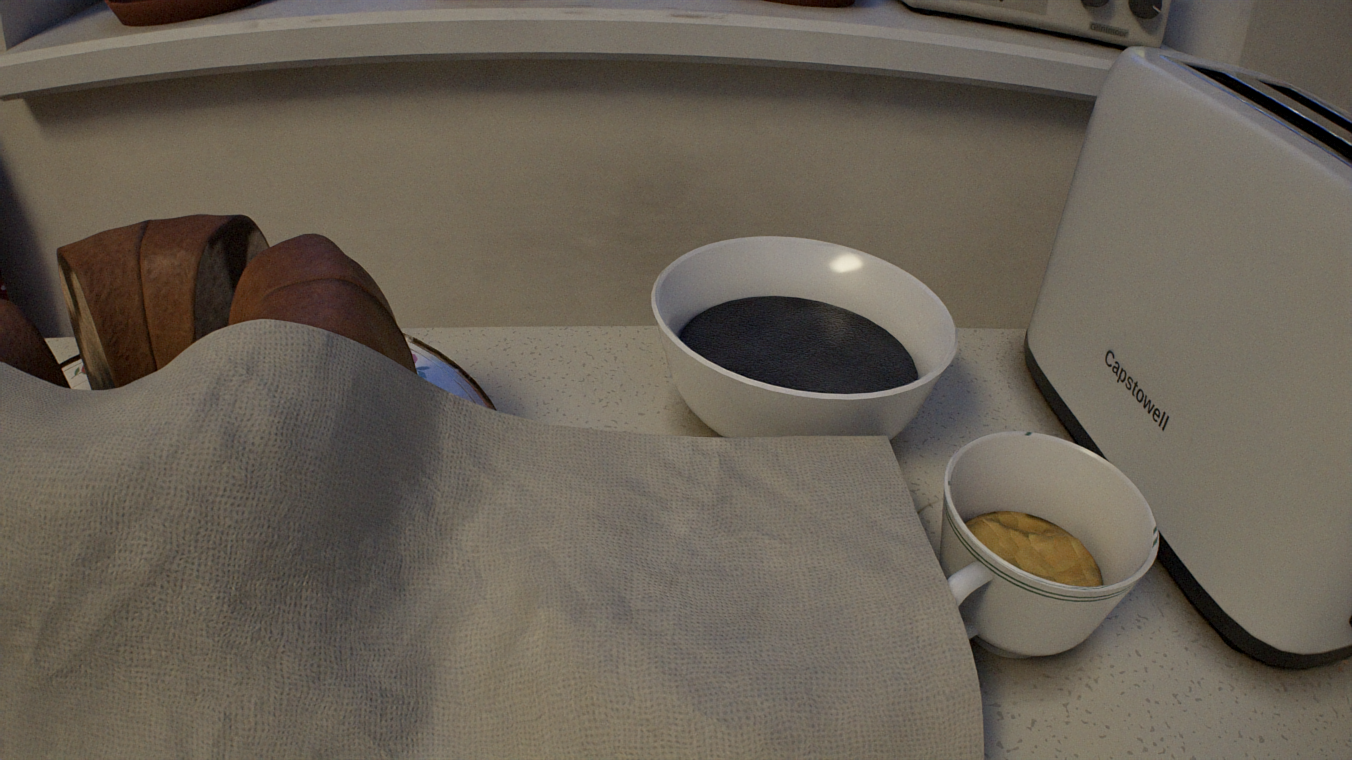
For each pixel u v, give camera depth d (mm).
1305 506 282
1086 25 588
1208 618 331
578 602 269
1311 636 296
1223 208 315
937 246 662
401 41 496
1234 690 308
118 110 512
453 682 269
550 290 642
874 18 557
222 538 227
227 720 225
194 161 544
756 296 467
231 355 246
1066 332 438
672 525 307
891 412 363
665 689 245
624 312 660
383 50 497
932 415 451
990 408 461
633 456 330
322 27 482
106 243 318
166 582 217
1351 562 275
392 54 500
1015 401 468
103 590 208
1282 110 346
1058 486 342
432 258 615
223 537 227
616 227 621
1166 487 357
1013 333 530
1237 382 312
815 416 354
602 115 573
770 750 236
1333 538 275
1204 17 630
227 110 529
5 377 247
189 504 221
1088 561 325
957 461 324
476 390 401
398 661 265
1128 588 278
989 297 694
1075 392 430
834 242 649
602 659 252
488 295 637
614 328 496
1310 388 275
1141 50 388
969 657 258
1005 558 327
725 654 257
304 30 481
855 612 276
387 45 496
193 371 241
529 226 611
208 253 328
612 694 245
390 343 316
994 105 601
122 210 552
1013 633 295
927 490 402
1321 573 282
